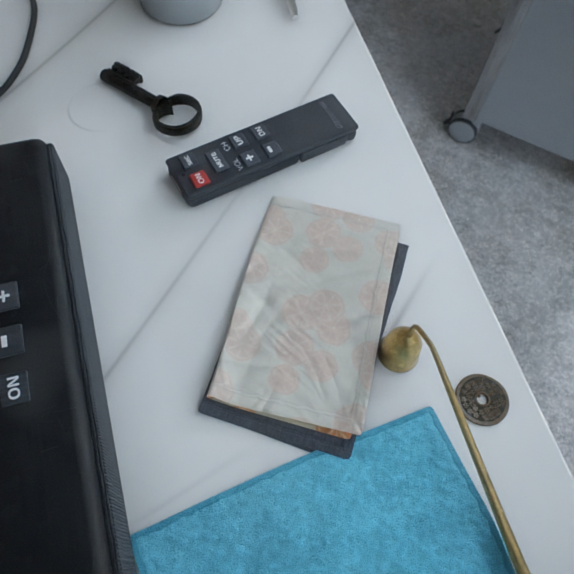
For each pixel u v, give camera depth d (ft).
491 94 4.328
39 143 1.472
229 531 1.267
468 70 5.240
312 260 1.569
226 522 1.275
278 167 1.683
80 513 1.088
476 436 1.393
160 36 1.939
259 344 1.455
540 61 3.935
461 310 1.540
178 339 1.466
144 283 1.531
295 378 1.420
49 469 1.120
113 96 1.812
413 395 1.430
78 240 1.512
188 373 1.428
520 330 4.118
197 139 1.753
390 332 1.416
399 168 1.741
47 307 1.269
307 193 1.684
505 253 4.397
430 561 1.260
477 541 1.282
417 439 1.376
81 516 1.086
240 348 1.439
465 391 1.435
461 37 5.428
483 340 1.505
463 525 1.296
